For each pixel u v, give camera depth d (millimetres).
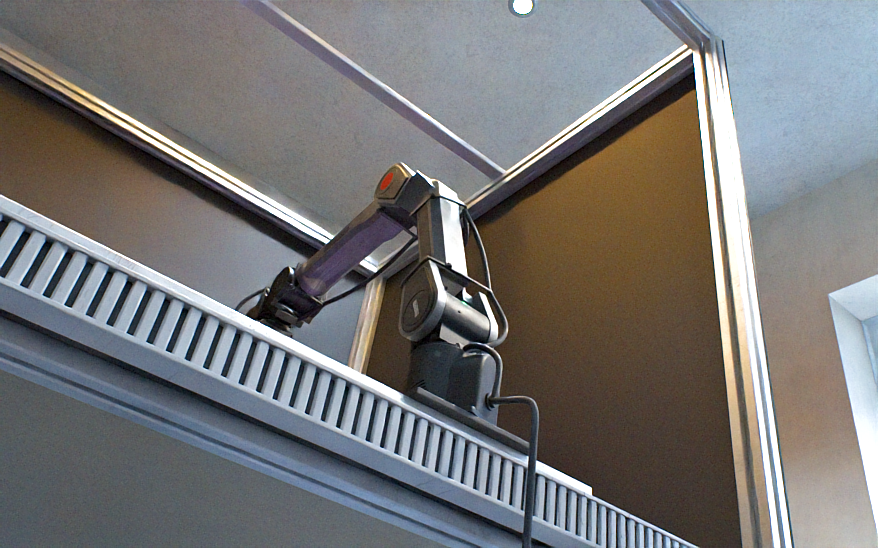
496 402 640
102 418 623
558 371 1375
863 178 2440
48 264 437
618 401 1220
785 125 2379
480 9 2196
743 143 2459
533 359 1451
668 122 1471
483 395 682
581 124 1660
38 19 2444
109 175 1798
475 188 2797
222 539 861
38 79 1738
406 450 547
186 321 478
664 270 1281
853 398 2142
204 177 1933
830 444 2107
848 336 2306
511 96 2434
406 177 939
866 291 2306
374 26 2292
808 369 2271
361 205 2961
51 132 1748
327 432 515
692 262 1237
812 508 2061
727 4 2080
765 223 2678
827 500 2039
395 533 760
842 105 2291
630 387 1213
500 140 2591
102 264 458
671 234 1310
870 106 2281
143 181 1850
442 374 701
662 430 1120
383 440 541
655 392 1166
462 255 845
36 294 425
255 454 529
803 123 2364
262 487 704
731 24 2127
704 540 979
